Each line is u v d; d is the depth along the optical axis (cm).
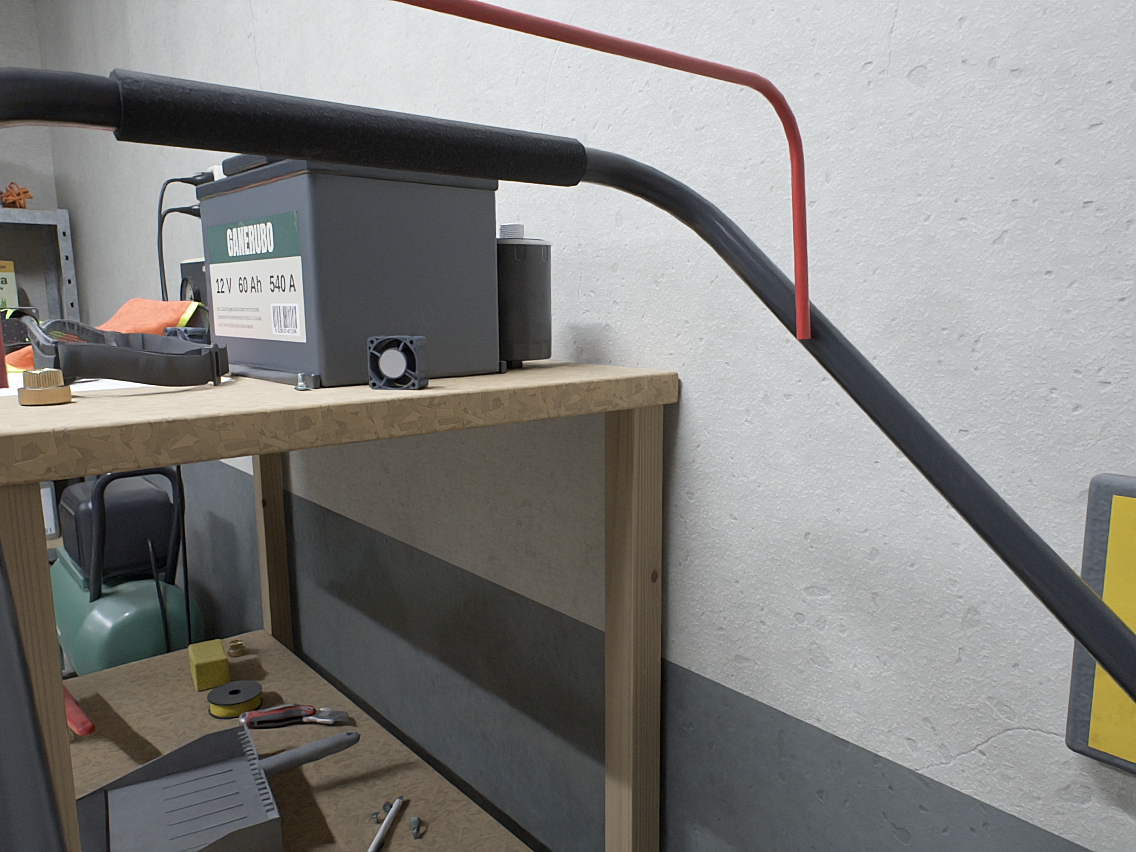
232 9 152.5
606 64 80.8
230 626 197.3
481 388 64.0
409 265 68.3
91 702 133.0
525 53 90.0
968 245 56.4
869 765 66.9
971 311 56.8
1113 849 53.8
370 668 138.9
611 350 84.8
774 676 73.4
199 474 202.8
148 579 177.1
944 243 57.6
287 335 67.8
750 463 72.7
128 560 172.2
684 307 76.6
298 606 161.4
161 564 176.9
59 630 178.2
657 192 55.2
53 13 268.8
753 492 72.9
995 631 58.0
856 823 68.5
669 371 77.3
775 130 67.0
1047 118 51.9
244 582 185.4
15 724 17.9
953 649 60.5
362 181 64.7
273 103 39.7
